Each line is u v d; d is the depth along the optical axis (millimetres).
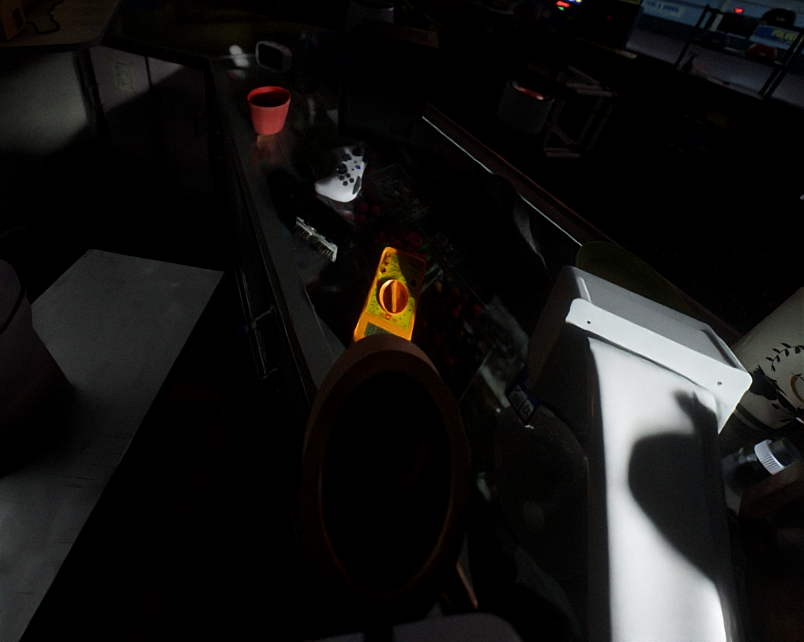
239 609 519
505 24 4267
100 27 968
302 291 400
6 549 249
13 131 1030
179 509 615
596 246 539
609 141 2852
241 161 605
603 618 173
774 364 310
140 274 509
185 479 657
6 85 975
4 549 248
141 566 538
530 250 496
